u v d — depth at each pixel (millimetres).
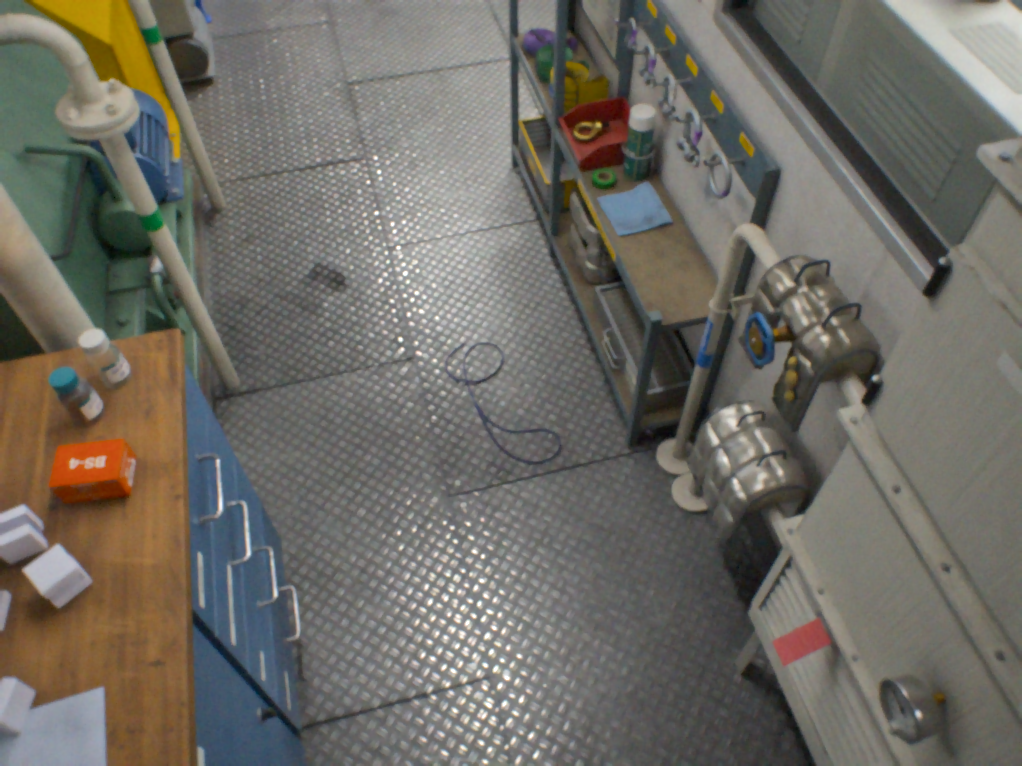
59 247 1872
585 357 2441
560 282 2626
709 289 1921
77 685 1037
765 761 1771
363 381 2391
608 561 2050
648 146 2064
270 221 2802
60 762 982
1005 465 821
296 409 2332
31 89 2092
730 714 1830
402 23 3553
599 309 2369
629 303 2336
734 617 1963
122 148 1704
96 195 2222
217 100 3221
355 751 1786
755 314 1346
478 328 2511
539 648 1920
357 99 3222
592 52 2496
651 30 1976
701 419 2235
